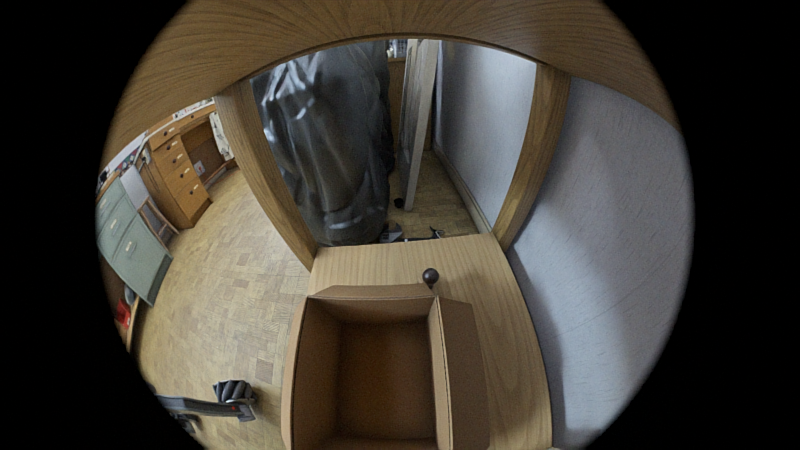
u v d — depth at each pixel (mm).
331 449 77
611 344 79
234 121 173
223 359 291
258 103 308
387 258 415
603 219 157
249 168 234
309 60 252
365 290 240
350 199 524
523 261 408
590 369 97
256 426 141
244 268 606
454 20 85
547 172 296
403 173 863
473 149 667
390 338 276
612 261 132
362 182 520
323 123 333
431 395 189
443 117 973
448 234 698
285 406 100
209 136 1286
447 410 97
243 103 171
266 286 549
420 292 213
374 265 403
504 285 332
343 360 244
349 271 393
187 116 611
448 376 123
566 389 125
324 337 215
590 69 62
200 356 251
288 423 74
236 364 297
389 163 1026
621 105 67
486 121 518
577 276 213
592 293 166
